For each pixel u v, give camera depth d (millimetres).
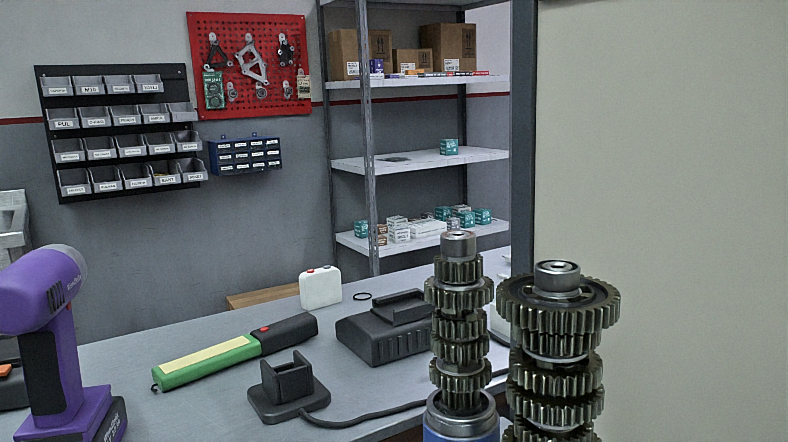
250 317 1003
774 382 416
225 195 2756
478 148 3251
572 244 562
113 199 2503
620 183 503
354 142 3066
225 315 1016
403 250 2812
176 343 910
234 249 2828
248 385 770
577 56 522
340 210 3096
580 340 366
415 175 3310
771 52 384
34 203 2351
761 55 389
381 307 865
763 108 394
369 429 660
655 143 468
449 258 468
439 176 3401
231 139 2678
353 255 3190
